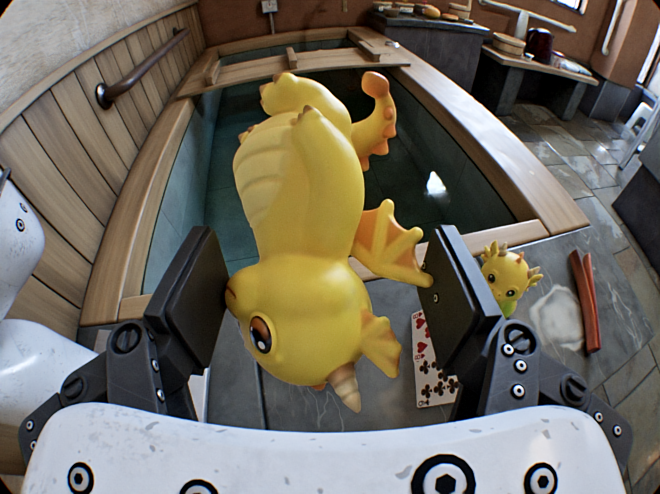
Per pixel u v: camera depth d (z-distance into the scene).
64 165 0.335
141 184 0.531
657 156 0.745
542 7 1.238
